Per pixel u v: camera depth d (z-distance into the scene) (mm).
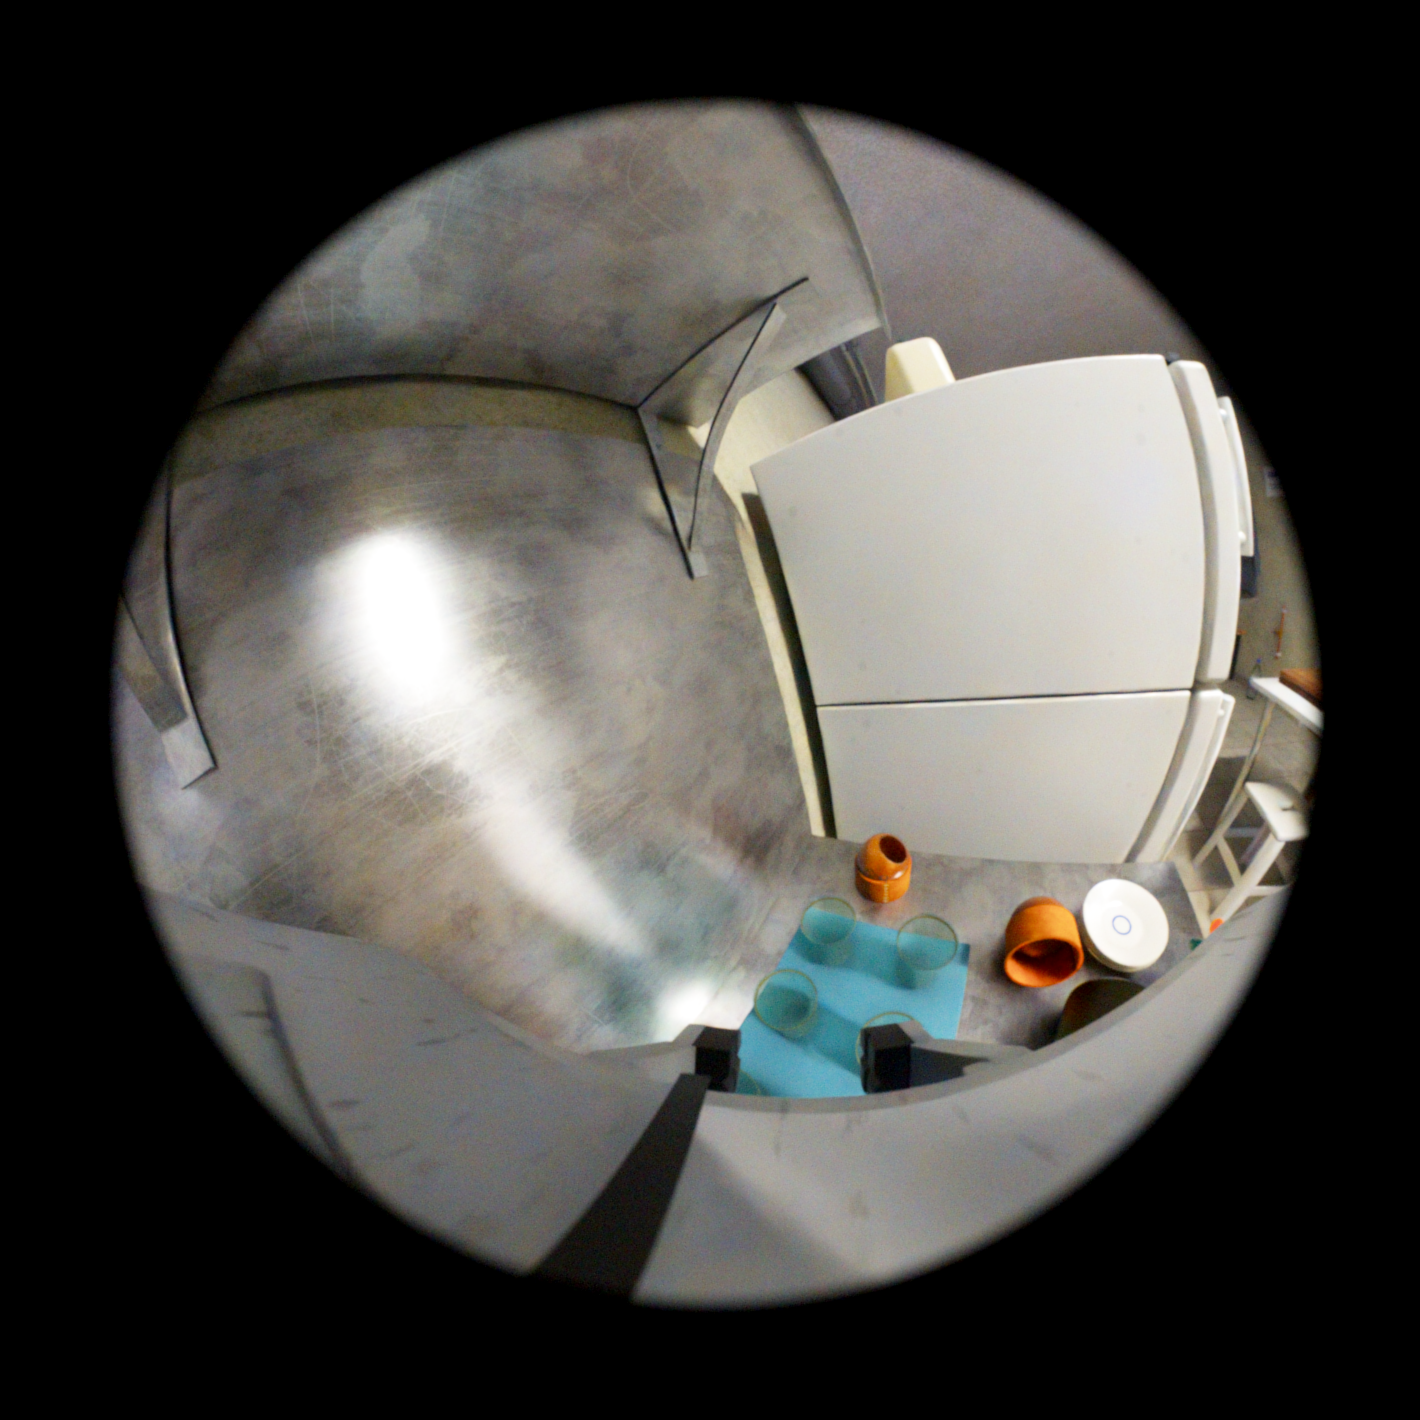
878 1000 209
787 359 180
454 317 54
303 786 63
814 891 380
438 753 120
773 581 424
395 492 90
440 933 103
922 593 287
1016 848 311
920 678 330
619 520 211
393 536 95
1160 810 142
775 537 362
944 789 362
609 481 201
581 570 188
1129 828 179
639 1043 187
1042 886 219
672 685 253
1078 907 167
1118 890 134
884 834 340
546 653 170
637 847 216
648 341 134
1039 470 150
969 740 316
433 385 90
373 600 92
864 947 273
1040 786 266
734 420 374
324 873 63
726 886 299
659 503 244
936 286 325
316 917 53
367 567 87
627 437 222
